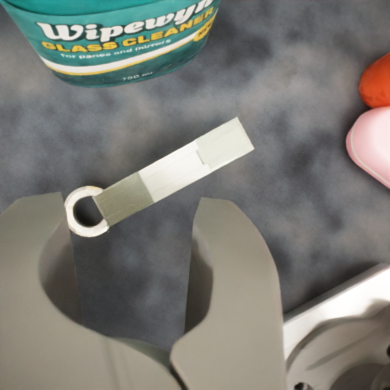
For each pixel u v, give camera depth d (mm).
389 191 274
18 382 71
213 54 260
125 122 252
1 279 92
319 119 268
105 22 160
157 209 253
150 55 208
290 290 263
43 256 104
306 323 249
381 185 273
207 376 74
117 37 177
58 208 129
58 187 246
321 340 239
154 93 254
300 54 267
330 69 270
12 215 124
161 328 252
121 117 251
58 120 247
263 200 262
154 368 75
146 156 253
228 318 86
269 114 264
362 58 273
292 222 264
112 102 251
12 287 90
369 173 263
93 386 71
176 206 255
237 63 262
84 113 249
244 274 99
